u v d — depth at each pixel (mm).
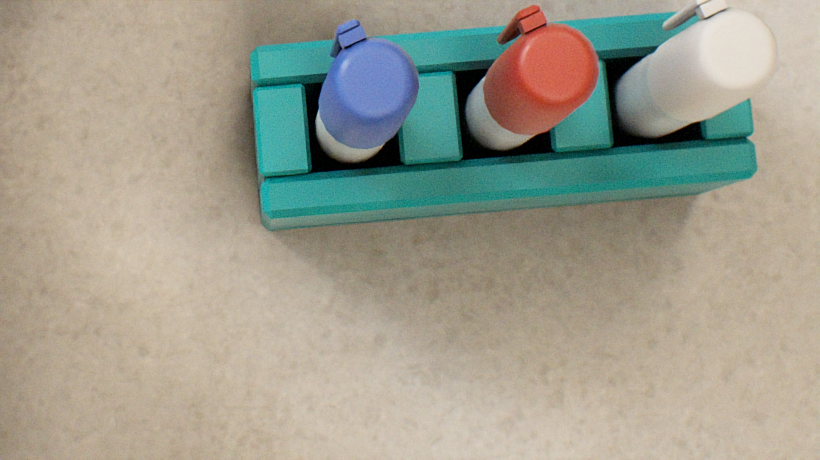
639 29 413
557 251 459
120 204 460
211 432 453
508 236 459
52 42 465
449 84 411
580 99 341
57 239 458
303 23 466
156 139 462
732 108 411
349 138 363
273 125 409
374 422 453
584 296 458
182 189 460
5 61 464
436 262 458
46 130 462
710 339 457
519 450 453
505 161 409
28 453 451
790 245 460
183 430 453
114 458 451
